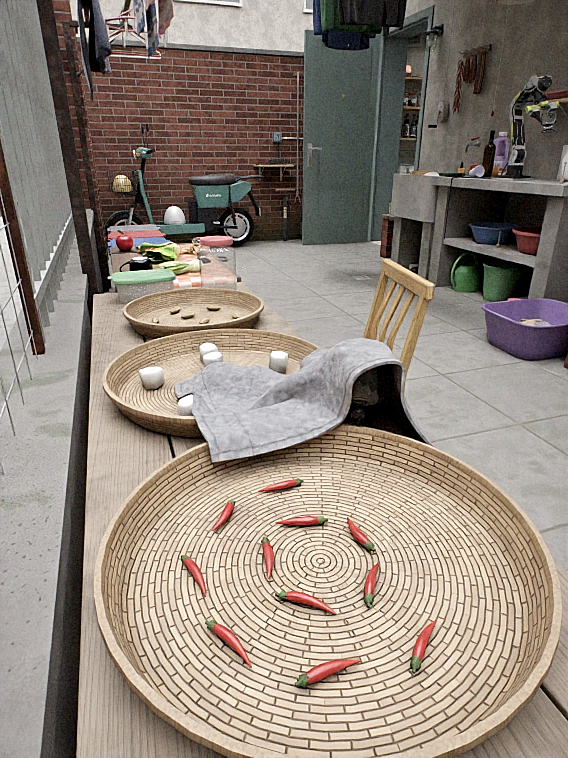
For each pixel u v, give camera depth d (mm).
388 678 400
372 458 675
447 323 3053
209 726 366
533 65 3409
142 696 346
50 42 1382
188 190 5468
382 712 375
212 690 390
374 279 4125
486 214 3778
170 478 599
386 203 5803
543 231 2848
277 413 709
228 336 1062
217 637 433
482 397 2124
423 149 4685
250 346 1060
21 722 347
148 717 375
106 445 724
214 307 1325
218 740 317
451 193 3611
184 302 1377
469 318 3146
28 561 484
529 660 393
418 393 2159
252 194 5710
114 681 400
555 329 2407
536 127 3454
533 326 2369
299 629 441
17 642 403
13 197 923
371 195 5656
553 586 429
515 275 3374
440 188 3667
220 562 513
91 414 810
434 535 549
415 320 1424
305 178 5364
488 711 373
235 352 1056
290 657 416
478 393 2160
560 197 2711
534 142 3486
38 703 359
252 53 5159
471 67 3878
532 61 3412
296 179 5809
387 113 5401
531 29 3385
